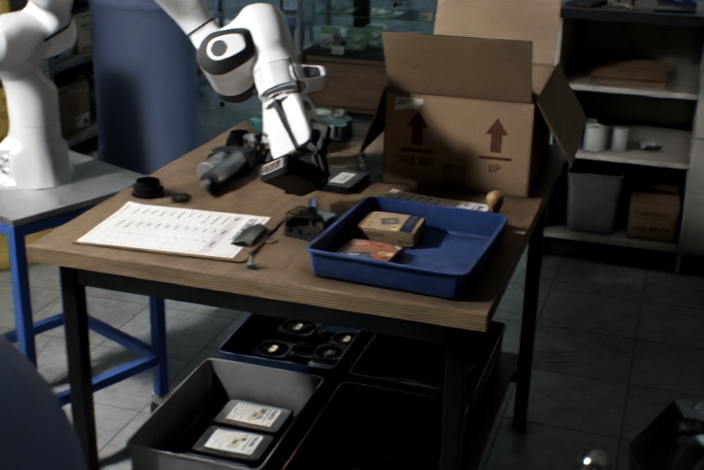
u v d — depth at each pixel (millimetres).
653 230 3659
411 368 2520
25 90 2267
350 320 1670
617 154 3610
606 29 3964
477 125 2042
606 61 3793
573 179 3667
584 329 3213
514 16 2374
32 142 2313
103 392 2792
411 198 2047
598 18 3411
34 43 2234
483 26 2393
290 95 1884
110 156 4637
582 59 3965
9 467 779
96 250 1760
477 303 1584
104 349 3028
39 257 1779
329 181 2090
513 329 3203
